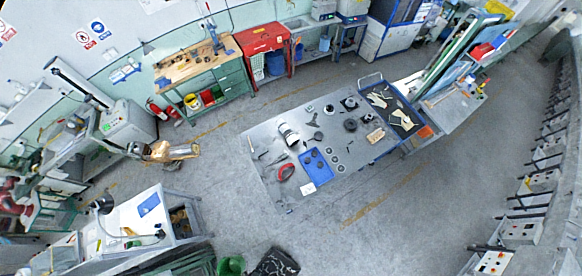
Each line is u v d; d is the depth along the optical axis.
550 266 0.575
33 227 1.595
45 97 1.076
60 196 1.526
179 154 1.784
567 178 0.932
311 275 1.566
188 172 2.061
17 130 1.003
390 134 1.275
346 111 1.371
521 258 0.828
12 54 0.616
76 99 1.362
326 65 2.840
